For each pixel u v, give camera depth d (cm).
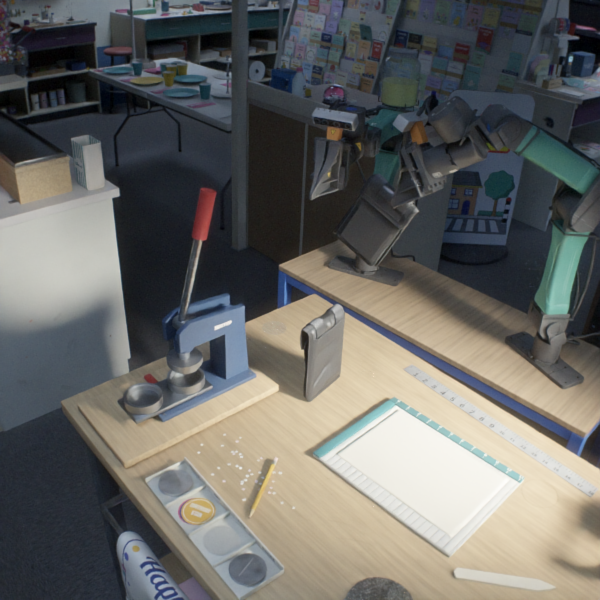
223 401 120.6
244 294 329.6
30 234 209.4
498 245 382.5
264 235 357.9
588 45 567.3
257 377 127.3
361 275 169.1
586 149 434.0
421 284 167.7
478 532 98.8
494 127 106.8
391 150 162.2
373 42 490.3
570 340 136.6
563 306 129.1
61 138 542.3
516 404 131.0
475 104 337.9
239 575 89.1
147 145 530.1
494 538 97.8
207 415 117.0
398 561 93.8
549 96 375.8
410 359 138.3
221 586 88.8
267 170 336.4
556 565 93.3
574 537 97.9
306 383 122.1
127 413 113.7
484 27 422.6
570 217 117.2
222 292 330.3
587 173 113.5
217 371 126.5
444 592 89.2
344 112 122.7
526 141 108.7
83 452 228.6
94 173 220.6
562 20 391.5
